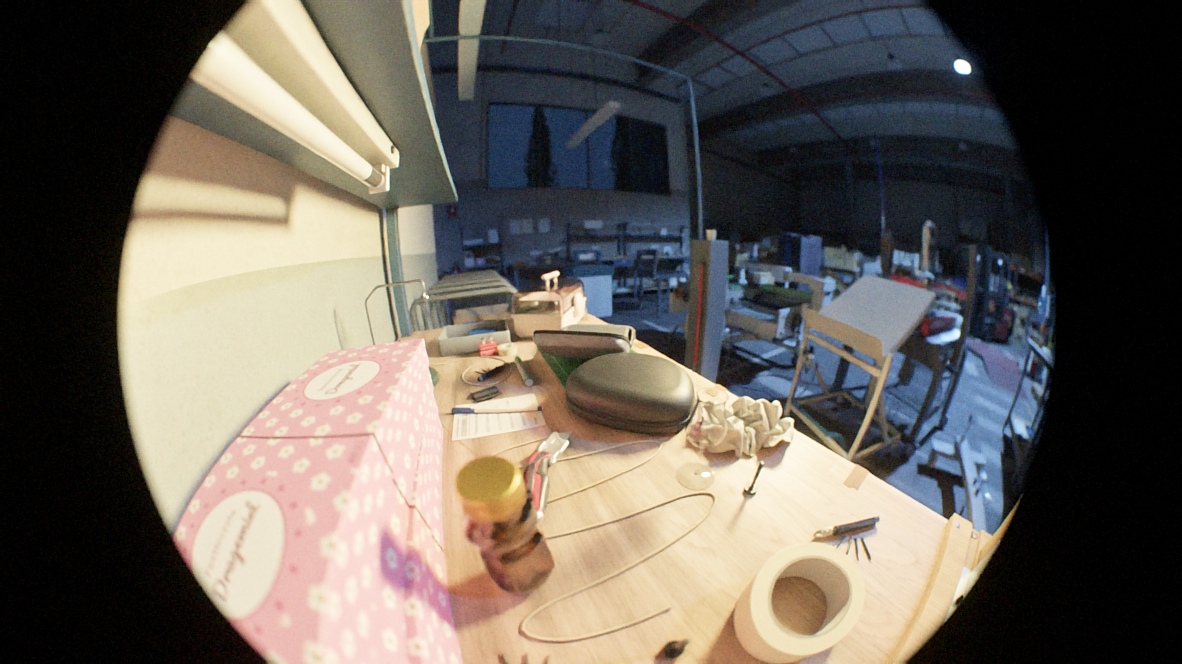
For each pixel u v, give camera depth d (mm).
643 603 147
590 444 367
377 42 97
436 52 3406
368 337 626
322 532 63
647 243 6395
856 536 136
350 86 131
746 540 190
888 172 6499
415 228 1320
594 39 3619
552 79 4534
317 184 343
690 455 329
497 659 91
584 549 208
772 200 11601
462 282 1457
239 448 80
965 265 3738
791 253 5356
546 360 654
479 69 3846
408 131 278
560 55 4388
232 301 147
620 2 2826
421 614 85
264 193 189
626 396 382
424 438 262
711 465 305
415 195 656
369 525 96
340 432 138
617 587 166
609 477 301
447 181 584
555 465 327
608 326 725
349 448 125
